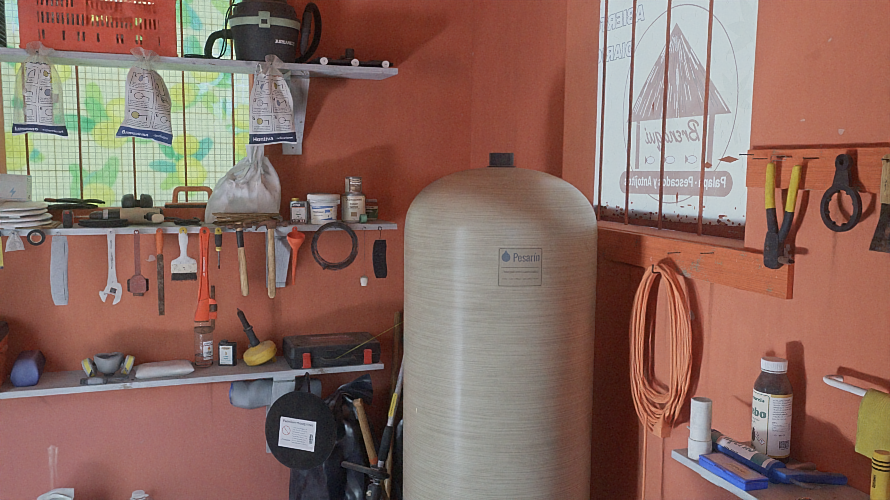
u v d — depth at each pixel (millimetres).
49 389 3256
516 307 2334
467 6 3925
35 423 3515
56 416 3538
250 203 3506
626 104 2926
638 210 2867
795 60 1969
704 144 2478
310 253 3811
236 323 3737
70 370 3535
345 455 3592
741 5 2346
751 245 2126
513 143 3523
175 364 3468
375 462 3568
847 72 1825
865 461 1808
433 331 2424
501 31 3615
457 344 2379
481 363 2359
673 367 2463
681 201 2629
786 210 1935
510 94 3540
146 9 3222
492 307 2336
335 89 3766
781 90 2014
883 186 1685
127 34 3209
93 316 3541
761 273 2065
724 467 1875
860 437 1736
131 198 3460
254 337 3615
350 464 3396
